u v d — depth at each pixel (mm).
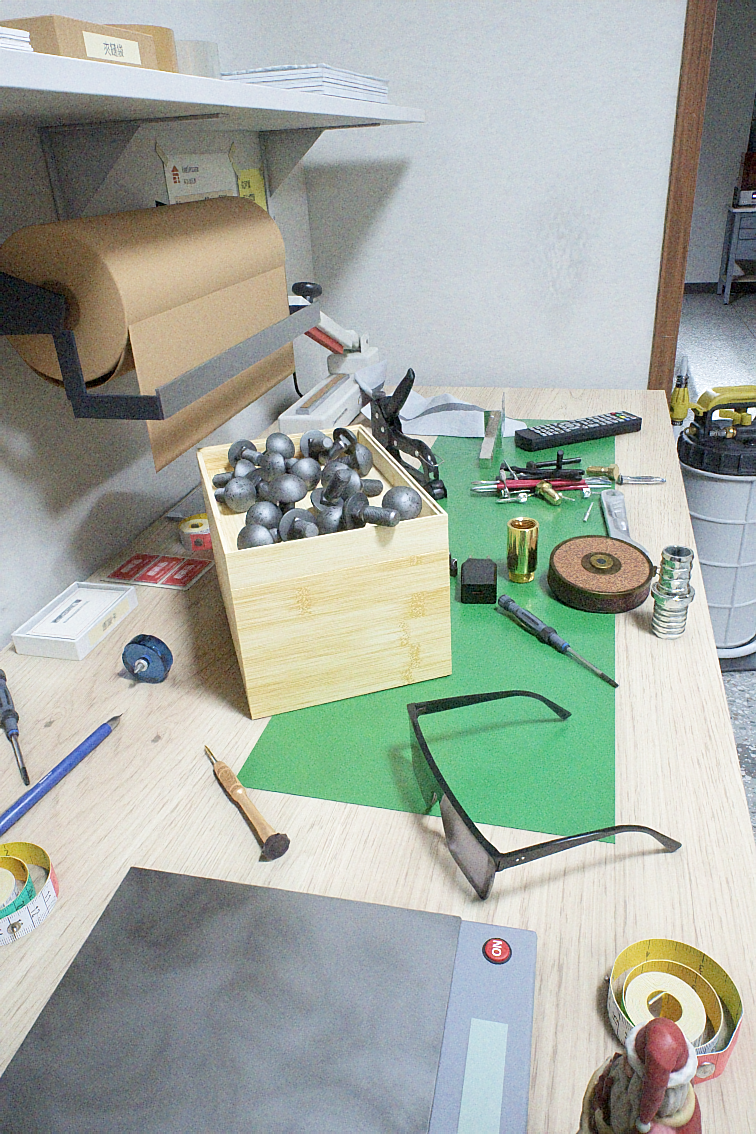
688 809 534
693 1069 256
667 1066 248
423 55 1321
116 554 933
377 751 601
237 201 890
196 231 759
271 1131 353
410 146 1388
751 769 1825
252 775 585
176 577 868
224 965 427
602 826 524
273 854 512
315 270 1528
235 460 785
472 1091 367
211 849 525
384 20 1312
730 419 2124
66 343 630
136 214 714
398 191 1426
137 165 939
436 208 1423
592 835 466
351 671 650
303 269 1479
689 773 564
